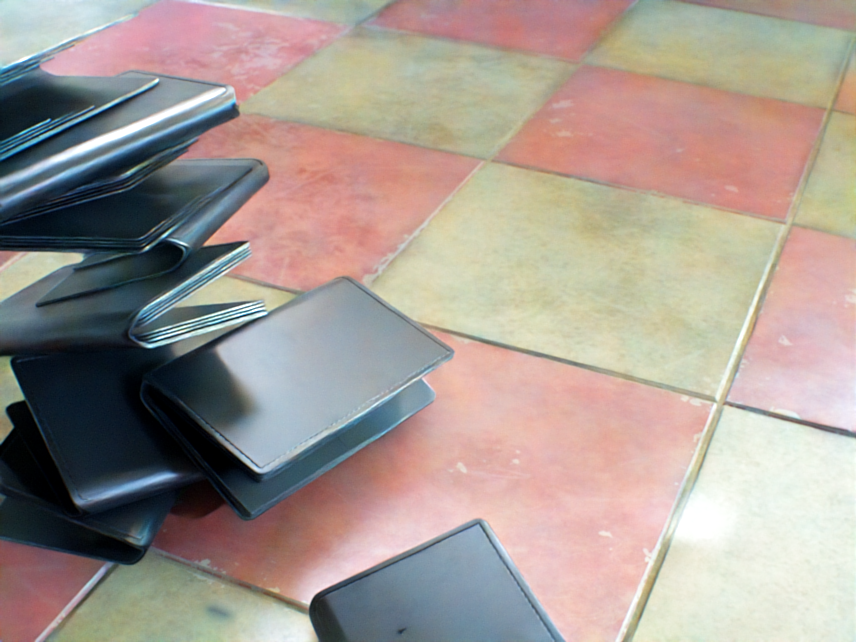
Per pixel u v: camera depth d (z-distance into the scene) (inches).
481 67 36.48
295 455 18.47
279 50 37.53
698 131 32.78
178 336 17.57
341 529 19.31
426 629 16.37
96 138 17.46
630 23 40.28
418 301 25.15
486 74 36.00
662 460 20.89
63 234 17.94
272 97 34.29
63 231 18.09
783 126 33.26
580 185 29.81
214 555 18.74
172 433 19.22
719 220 28.41
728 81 36.01
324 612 17.01
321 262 26.44
